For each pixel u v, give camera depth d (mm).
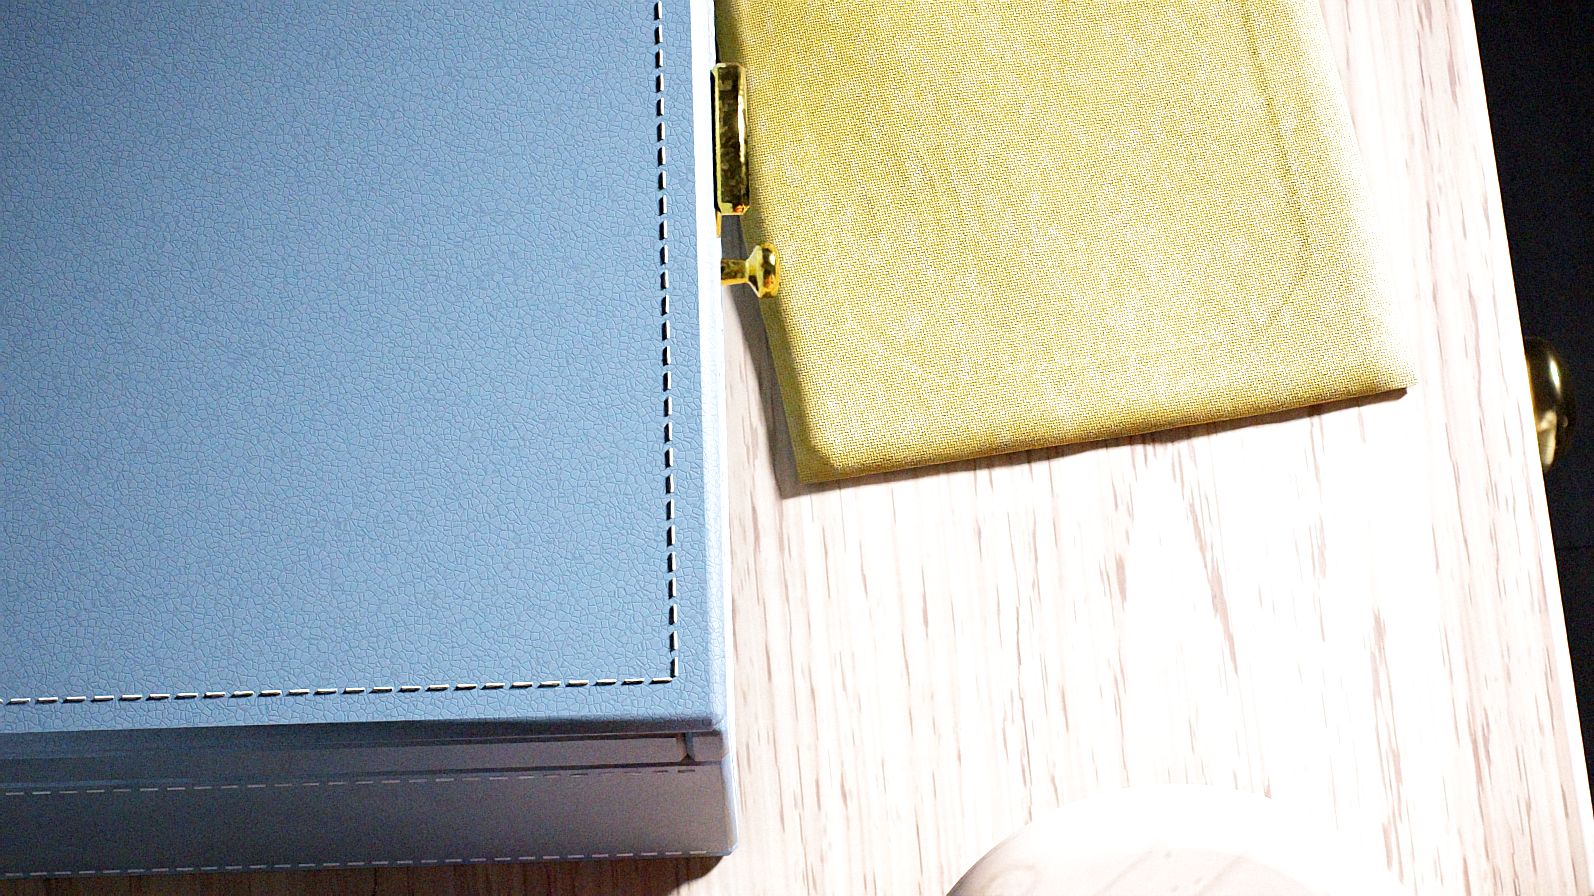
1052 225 869
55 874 824
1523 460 855
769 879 827
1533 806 831
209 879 827
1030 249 867
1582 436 1642
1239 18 884
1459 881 826
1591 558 1626
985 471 854
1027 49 881
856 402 857
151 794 751
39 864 812
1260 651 842
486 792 759
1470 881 826
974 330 861
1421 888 826
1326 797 832
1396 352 860
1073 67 879
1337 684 839
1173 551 848
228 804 762
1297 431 857
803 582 847
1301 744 836
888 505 852
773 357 860
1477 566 847
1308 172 872
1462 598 845
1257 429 857
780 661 841
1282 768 834
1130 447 856
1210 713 838
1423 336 863
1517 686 839
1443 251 869
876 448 853
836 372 859
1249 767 834
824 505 852
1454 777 833
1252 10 884
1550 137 1682
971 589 846
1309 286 864
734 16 881
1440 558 848
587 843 809
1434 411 858
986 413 856
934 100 876
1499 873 827
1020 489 853
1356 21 886
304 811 770
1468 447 855
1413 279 867
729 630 793
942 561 848
